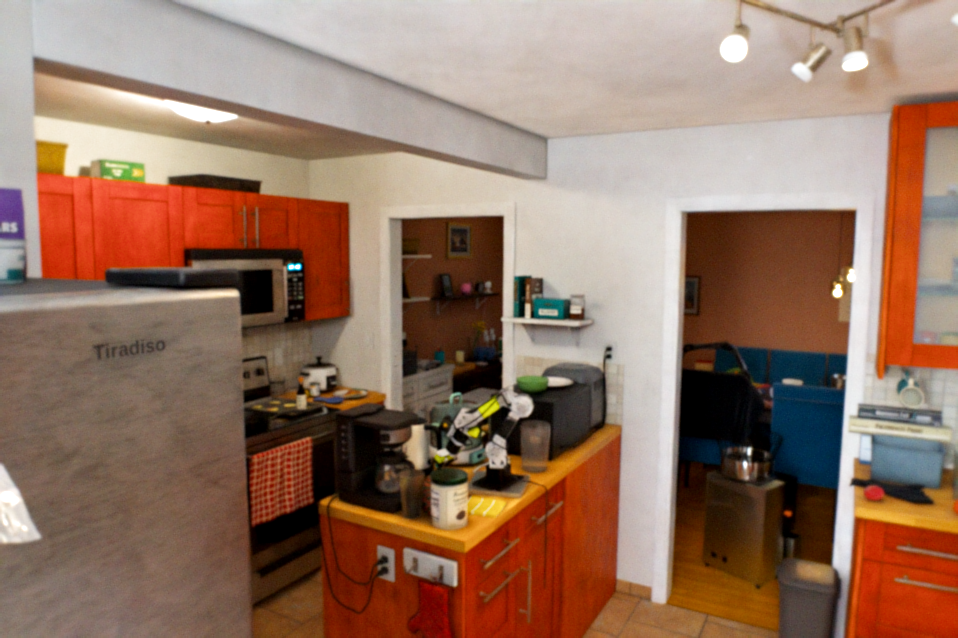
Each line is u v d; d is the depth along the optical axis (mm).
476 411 2479
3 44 1235
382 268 4064
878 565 2284
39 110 2720
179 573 751
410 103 2392
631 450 3377
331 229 4044
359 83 2142
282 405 3795
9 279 829
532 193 3534
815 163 2843
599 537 3173
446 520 2093
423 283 5553
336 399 3885
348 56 2005
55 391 620
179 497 747
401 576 2170
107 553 673
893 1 1355
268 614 3221
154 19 1500
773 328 5837
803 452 4084
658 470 3296
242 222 3438
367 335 4181
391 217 4006
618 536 3451
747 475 3528
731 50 1303
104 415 664
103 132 3103
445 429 2470
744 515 3529
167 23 1530
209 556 787
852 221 5452
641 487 3366
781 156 2909
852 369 2826
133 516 698
